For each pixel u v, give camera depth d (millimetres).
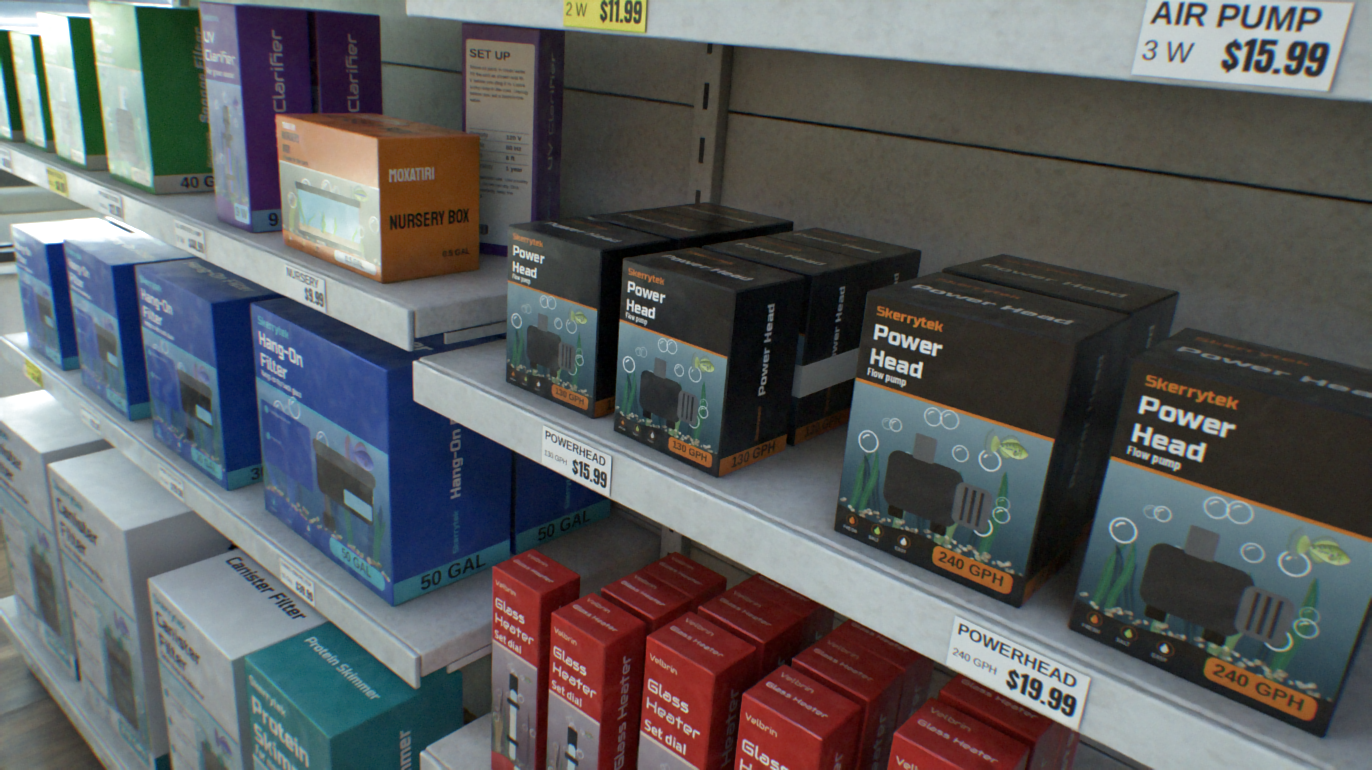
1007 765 555
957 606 495
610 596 794
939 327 488
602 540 1095
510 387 734
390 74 1282
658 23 541
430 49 1215
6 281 2443
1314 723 415
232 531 1094
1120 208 716
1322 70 346
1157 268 708
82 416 1365
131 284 1251
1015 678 477
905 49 449
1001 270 584
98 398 1362
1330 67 344
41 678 1539
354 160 817
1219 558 426
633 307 631
